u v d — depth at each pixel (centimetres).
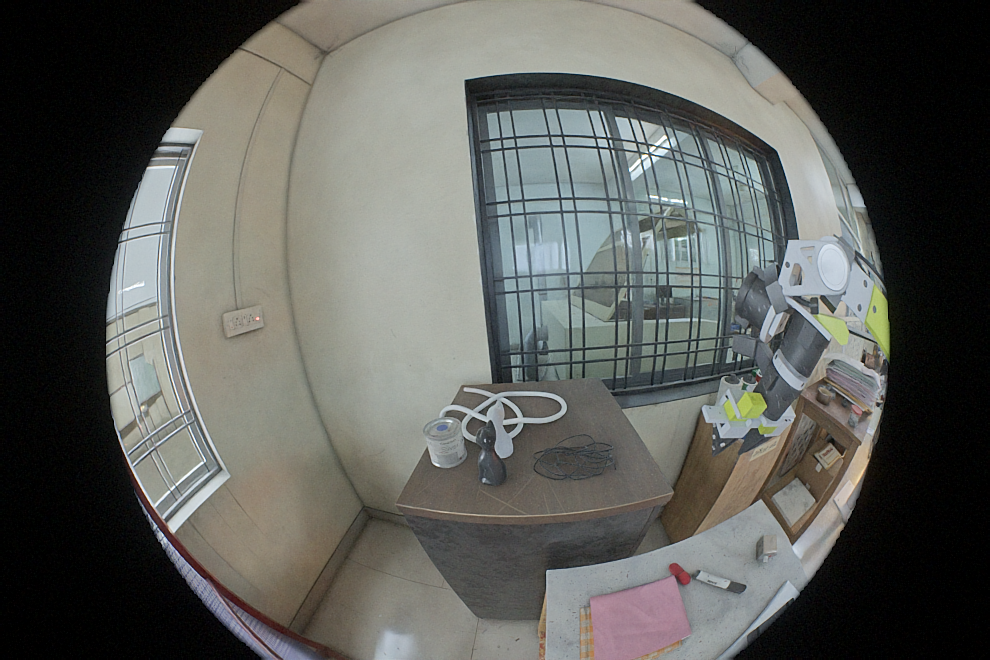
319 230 73.2
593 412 54.6
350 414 92.9
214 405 39.7
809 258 45.5
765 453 45.8
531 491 34.1
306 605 35.9
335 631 31.0
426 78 53.0
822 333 6.9
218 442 37.7
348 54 43.6
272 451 62.9
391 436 92.8
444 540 34.4
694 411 76.5
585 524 29.9
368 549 89.1
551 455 42.2
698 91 37.3
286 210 71.7
